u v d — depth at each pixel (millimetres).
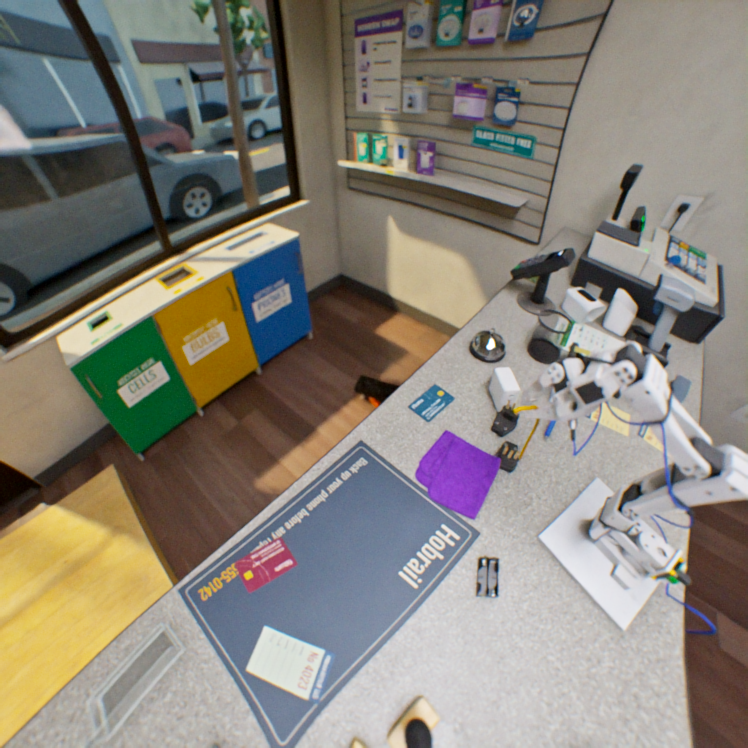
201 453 1681
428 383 726
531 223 1433
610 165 1070
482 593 435
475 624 407
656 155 966
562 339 749
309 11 1376
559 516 498
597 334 820
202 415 1853
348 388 1959
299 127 1723
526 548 476
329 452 620
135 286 1500
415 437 635
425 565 471
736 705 922
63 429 1483
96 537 1226
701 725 892
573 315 852
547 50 988
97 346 1198
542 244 1470
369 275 2436
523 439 618
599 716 330
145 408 1516
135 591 1085
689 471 288
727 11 791
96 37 987
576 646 373
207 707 344
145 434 1575
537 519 508
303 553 491
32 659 947
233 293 1626
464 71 1196
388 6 1220
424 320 2310
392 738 313
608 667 356
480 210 1577
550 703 337
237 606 431
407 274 2188
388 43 1312
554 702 338
